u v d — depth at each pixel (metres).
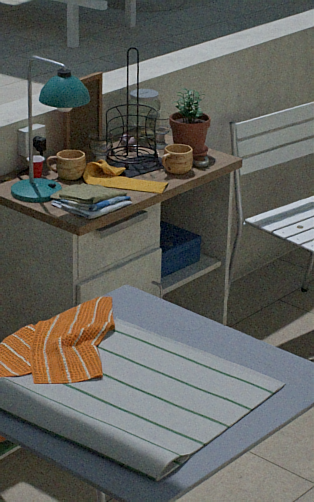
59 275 3.666
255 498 3.751
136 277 3.825
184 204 4.250
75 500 3.723
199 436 2.702
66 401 2.805
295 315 4.801
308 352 4.547
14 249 3.768
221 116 4.667
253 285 5.023
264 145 4.499
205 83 4.535
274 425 2.755
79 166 3.824
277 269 5.159
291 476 3.856
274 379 2.927
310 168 5.246
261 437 2.713
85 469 2.591
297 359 3.017
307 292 4.978
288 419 2.780
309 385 2.910
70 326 3.108
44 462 3.894
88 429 2.677
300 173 5.198
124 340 3.071
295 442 4.023
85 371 2.925
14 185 3.758
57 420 2.715
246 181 4.916
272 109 4.907
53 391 2.849
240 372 2.945
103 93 4.138
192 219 4.247
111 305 3.222
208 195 4.166
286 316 4.792
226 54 4.580
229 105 4.685
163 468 2.562
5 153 3.875
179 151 3.956
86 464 2.607
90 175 3.858
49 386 2.870
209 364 2.975
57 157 3.830
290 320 4.764
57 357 2.953
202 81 4.518
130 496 2.511
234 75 4.654
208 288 4.295
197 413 2.784
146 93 4.147
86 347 2.987
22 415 2.745
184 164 3.888
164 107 4.398
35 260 3.718
